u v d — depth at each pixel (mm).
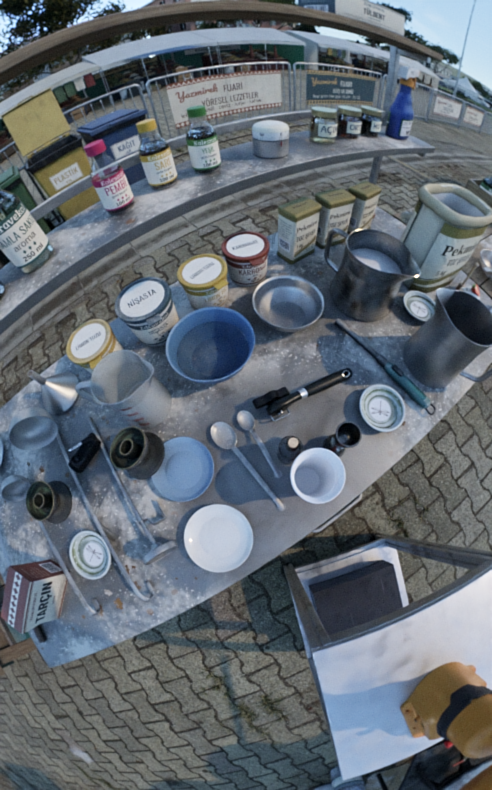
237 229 1837
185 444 516
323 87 2224
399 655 350
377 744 269
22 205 236
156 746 820
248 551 439
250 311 606
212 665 1005
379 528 1138
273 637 1031
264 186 2040
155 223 327
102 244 309
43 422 554
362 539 1132
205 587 439
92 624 425
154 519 485
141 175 1892
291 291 588
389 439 487
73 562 449
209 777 708
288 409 526
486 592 357
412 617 372
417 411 497
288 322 584
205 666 1007
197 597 434
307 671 954
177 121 2203
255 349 573
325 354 555
